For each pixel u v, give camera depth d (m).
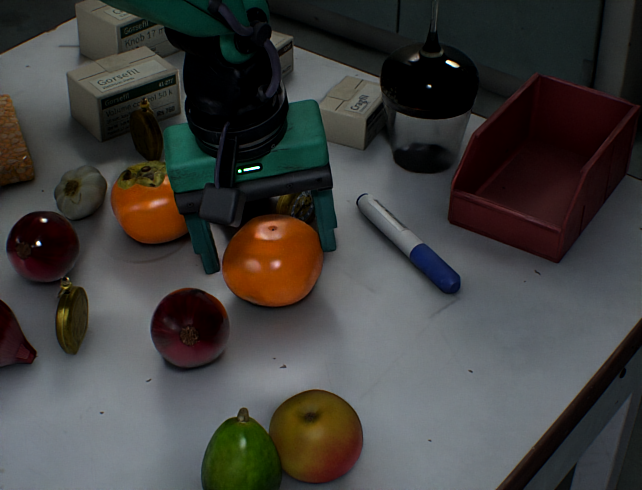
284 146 0.802
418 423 0.816
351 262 0.962
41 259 0.898
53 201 1.028
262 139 0.787
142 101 1.049
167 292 0.929
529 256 0.970
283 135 0.803
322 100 1.170
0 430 0.804
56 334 0.848
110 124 1.100
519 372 0.858
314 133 0.804
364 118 1.076
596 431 0.969
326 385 0.847
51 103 1.165
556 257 0.958
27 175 1.050
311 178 0.826
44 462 0.782
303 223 0.906
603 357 0.870
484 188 1.040
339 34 2.921
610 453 1.164
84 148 1.098
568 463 0.934
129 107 1.104
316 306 0.917
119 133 1.112
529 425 0.814
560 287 0.937
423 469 0.781
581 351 0.876
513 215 0.956
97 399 0.832
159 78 1.109
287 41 1.189
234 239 0.895
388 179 1.059
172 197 0.936
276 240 0.881
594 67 2.651
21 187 1.046
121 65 1.124
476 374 0.856
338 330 0.895
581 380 0.850
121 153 1.091
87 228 0.996
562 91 1.061
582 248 0.979
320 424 0.729
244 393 0.839
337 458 0.732
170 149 0.812
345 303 0.920
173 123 1.134
